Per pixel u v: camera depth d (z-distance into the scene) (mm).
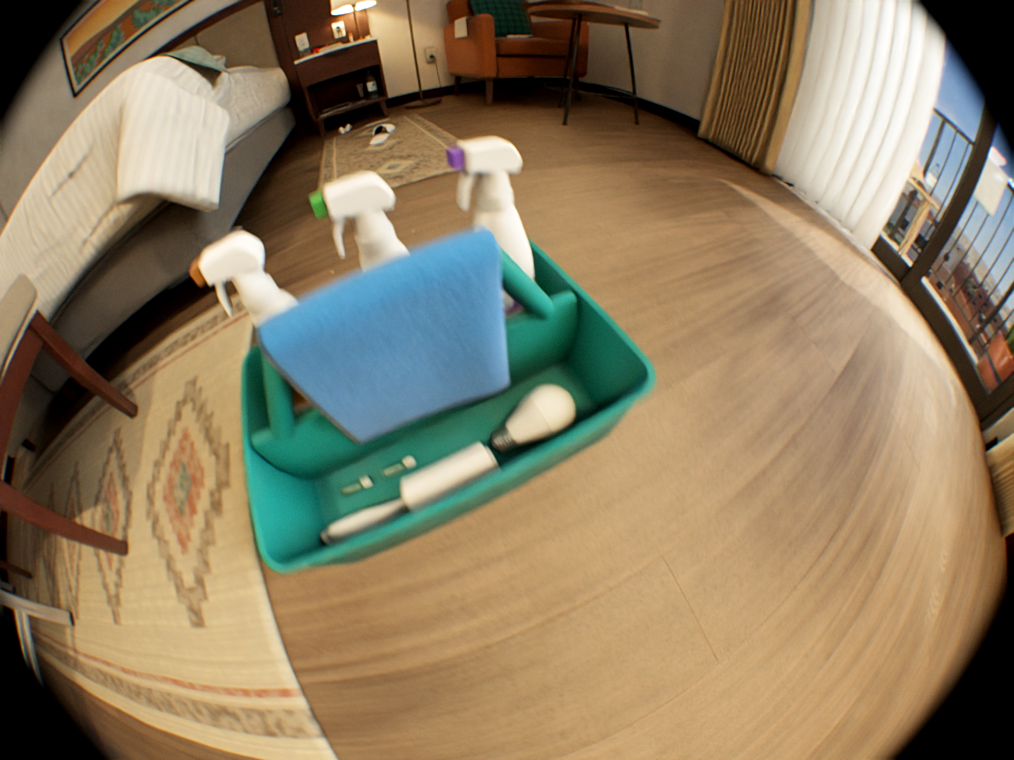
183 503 320
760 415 378
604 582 287
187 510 314
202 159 331
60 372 313
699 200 742
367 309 205
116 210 249
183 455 367
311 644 241
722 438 366
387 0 1042
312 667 223
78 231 198
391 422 320
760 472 332
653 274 548
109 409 420
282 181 1040
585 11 656
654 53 1150
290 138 1475
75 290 279
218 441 380
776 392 396
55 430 374
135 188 218
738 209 732
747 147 947
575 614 269
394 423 324
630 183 779
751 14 440
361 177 207
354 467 369
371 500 345
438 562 309
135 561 241
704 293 519
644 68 1291
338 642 247
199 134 302
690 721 164
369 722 188
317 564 226
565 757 161
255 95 695
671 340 461
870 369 398
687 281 538
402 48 1401
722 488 329
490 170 245
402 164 909
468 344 279
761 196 821
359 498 346
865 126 398
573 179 784
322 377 227
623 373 325
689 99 1182
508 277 257
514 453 374
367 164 958
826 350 434
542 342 358
